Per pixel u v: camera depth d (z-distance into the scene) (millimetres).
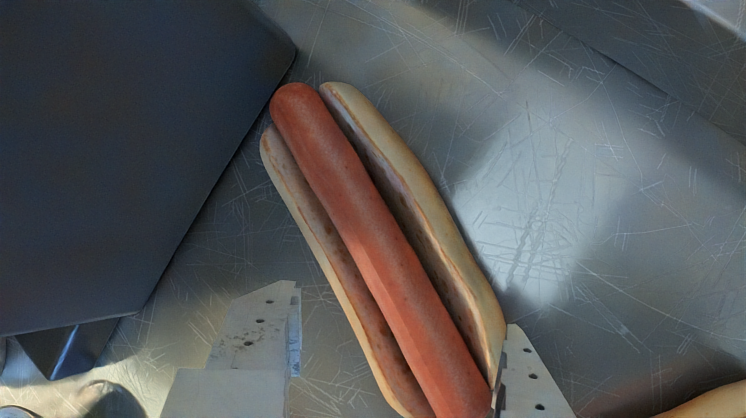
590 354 167
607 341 165
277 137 173
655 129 165
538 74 177
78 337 198
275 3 208
